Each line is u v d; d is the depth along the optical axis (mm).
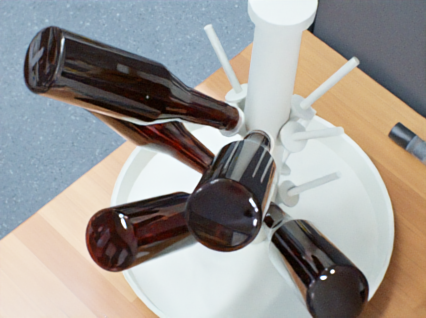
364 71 1344
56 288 1134
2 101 2375
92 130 2339
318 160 1238
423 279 1158
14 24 2508
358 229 1185
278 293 1135
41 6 2544
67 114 2361
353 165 1228
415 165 1245
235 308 1123
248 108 958
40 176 2264
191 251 1161
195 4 2568
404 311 1134
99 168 1225
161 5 2562
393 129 1247
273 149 1000
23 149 2302
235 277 1144
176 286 1135
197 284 1138
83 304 1124
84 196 1202
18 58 2449
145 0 2569
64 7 2546
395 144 1261
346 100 1297
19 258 1153
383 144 1261
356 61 945
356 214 1197
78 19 2525
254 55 892
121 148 1242
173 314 1116
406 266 1166
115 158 1234
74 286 1136
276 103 931
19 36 2487
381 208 1185
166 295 1129
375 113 1287
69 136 2327
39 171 2271
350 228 1186
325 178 1050
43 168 2276
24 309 1118
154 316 1119
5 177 2259
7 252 1156
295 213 1194
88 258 1156
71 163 2286
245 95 984
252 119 963
